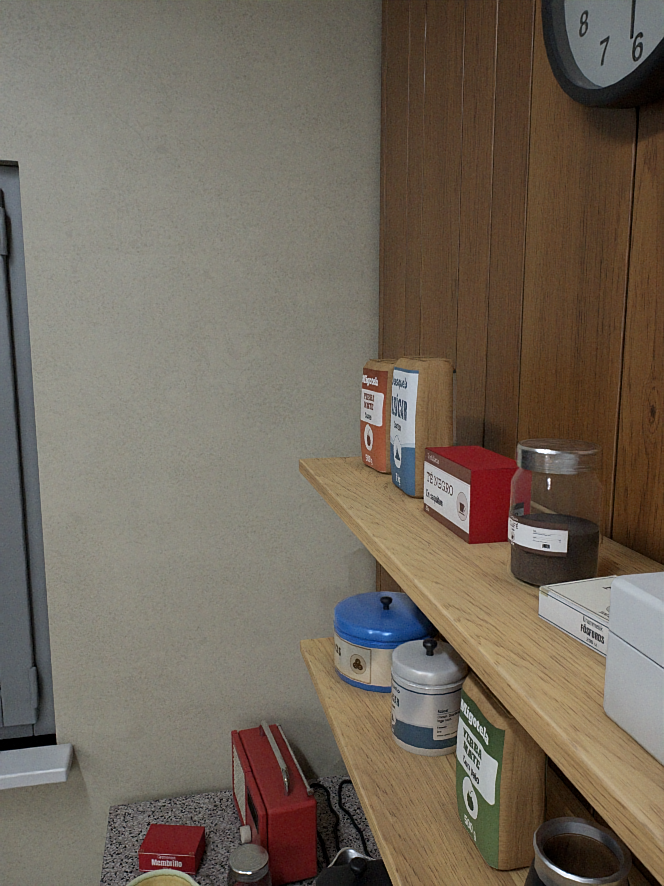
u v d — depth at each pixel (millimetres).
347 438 1464
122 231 1313
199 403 1390
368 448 1015
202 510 1424
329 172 1374
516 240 856
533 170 811
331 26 1334
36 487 1389
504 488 668
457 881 647
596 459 541
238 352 1391
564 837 571
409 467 839
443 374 819
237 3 1294
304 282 1397
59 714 1427
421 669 824
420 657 853
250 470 1432
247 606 1475
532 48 806
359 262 1413
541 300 803
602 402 696
